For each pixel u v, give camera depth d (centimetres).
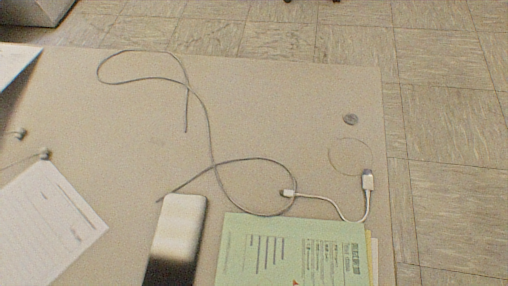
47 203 47.7
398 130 133.6
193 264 40.4
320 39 168.5
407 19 171.6
